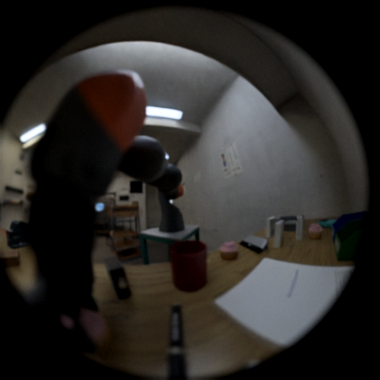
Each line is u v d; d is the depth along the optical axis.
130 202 3.229
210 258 0.266
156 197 4.929
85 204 0.056
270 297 0.059
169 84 0.808
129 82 0.059
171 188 0.509
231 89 0.741
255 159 0.723
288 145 0.397
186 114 1.388
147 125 1.352
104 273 0.159
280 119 0.387
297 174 0.369
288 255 0.137
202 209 1.725
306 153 0.276
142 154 0.214
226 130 1.036
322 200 0.192
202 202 1.728
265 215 0.638
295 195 0.392
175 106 1.207
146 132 1.771
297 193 0.376
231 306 0.076
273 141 0.513
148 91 0.878
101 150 0.060
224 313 0.066
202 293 0.124
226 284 0.136
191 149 2.129
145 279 0.172
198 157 1.830
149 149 0.221
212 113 1.241
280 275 0.092
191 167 2.164
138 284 0.150
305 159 0.292
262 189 0.677
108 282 0.132
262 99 0.455
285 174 0.463
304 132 0.243
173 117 1.448
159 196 0.840
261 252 0.216
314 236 0.115
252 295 0.082
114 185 3.147
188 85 0.831
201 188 1.760
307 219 0.281
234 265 0.199
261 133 0.602
